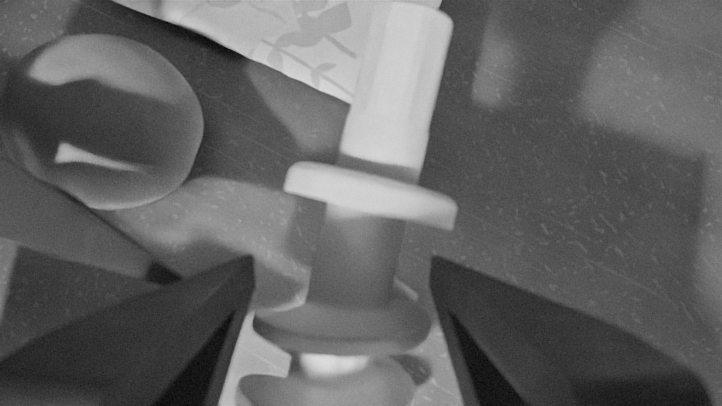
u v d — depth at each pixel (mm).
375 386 134
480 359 119
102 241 128
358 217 130
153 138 177
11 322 214
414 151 132
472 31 238
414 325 129
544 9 240
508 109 228
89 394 69
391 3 131
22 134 168
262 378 146
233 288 125
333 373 130
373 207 118
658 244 212
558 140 224
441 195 127
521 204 218
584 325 92
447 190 221
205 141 230
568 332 89
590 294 208
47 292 217
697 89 228
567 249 213
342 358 130
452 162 224
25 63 171
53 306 215
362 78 135
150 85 177
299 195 223
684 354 201
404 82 130
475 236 216
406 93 130
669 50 232
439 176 222
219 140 230
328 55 227
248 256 140
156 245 220
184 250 219
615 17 237
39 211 123
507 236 215
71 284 217
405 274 213
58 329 87
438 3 236
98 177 174
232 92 235
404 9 130
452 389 202
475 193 220
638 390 71
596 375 74
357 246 130
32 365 74
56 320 214
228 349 124
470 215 218
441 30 132
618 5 239
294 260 216
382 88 130
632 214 215
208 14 231
